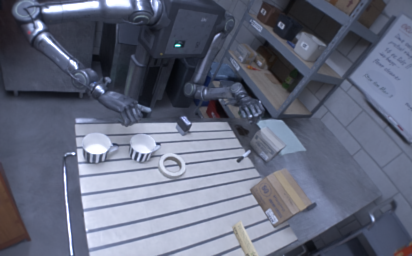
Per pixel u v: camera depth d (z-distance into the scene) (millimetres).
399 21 1333
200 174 982
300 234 962
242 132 1319
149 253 685
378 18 1462
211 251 765
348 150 1710
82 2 804
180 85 2474
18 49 1546
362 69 1582
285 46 1638
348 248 1523
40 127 1819
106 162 846
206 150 1099
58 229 1372
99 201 736
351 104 1680
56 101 2074
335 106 1791
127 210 753
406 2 1279
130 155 889
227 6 2850
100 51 2489
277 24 1771
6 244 1099
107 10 834
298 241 932
